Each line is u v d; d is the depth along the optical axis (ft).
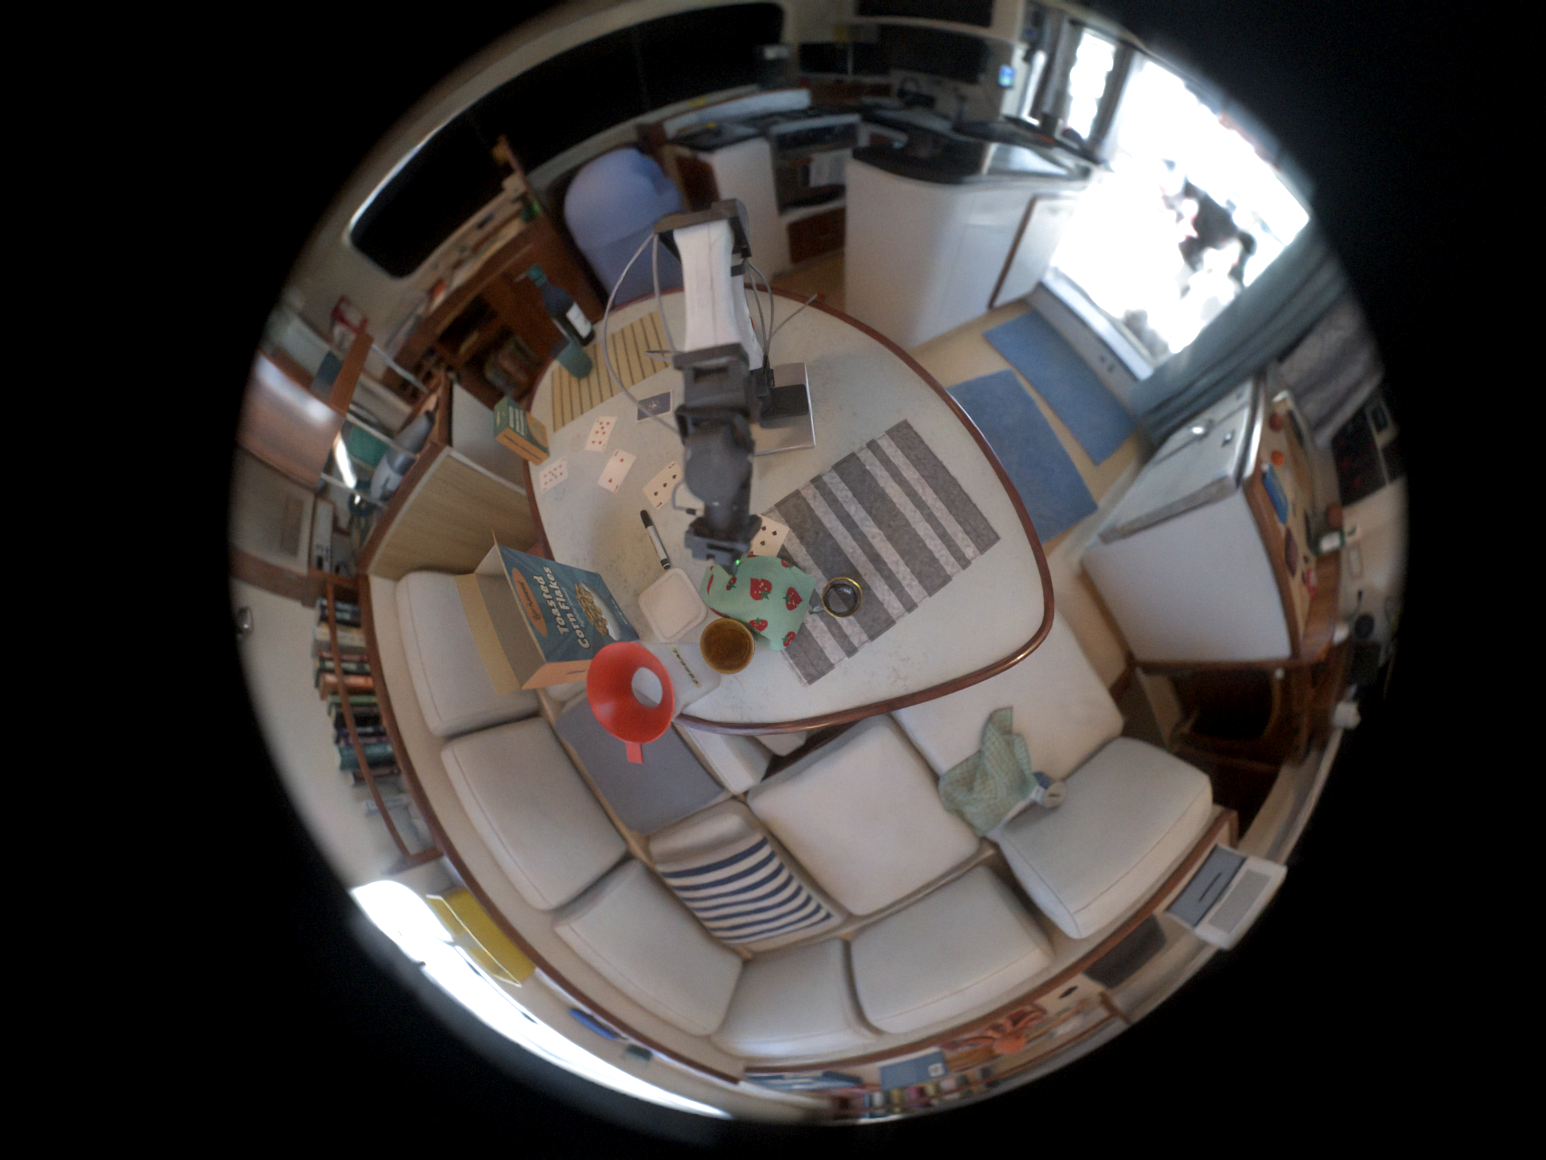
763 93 2.863
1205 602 2.208
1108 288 5.834
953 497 2.137
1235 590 1.780
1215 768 2.436
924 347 5.204
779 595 1.836
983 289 4.384
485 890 0.879
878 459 2.211
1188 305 5.038
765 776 2.986
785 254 5.164
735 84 2.898
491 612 1.167
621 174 2.285
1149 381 3.975
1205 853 0.825
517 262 3.084
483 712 1.932
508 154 1.510
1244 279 1.768
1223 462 1.773
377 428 4.230
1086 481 4.582
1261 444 1.495
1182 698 4.089
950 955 1.292
